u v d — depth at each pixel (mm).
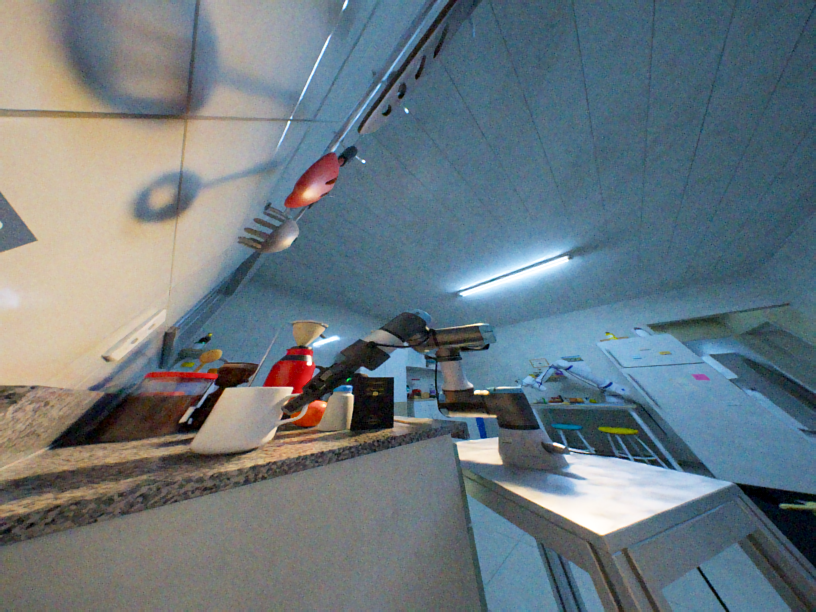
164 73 88
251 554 159
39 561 112
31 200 82
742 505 272
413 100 869
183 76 96
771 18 692
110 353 262
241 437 221
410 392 2845
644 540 206
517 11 670
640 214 1462
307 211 1384
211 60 102
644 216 1480
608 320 2892
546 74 804
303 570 171
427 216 1443
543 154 1077
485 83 825
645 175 1194
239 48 110
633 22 694
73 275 127
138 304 240
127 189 115
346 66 246
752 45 746
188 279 333
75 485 148
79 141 81
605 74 807
